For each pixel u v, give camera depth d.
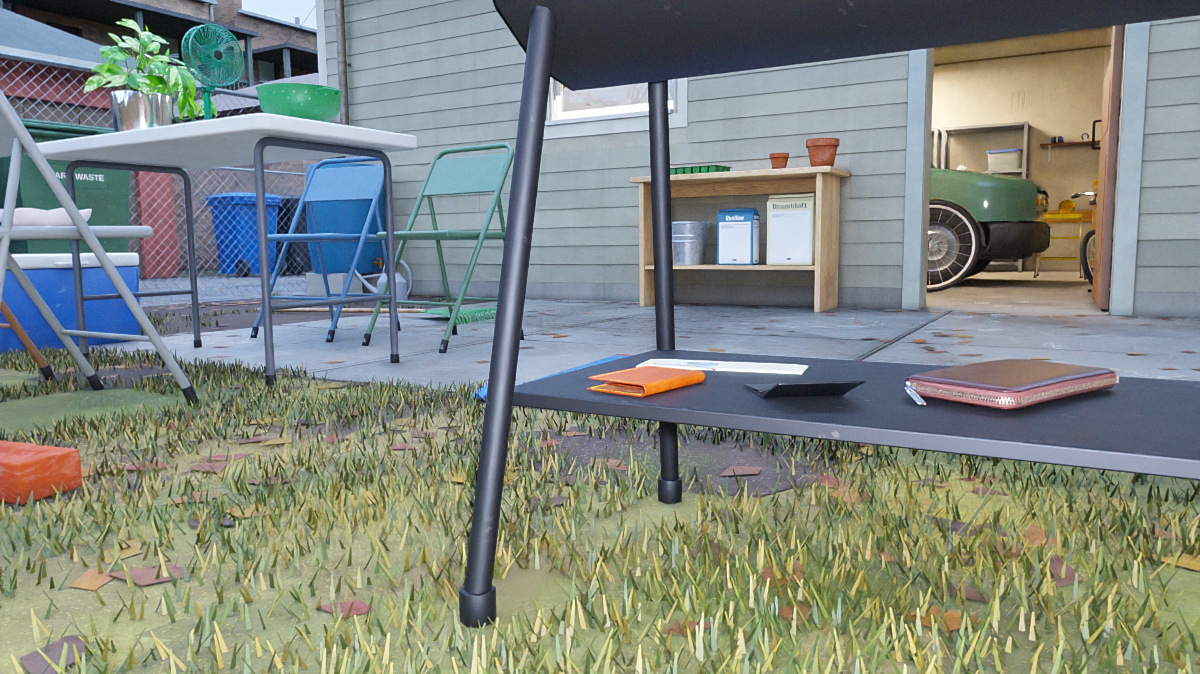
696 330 3.655
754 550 1.045
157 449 1.616
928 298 5.474
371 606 0.849
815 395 0.805
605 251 5.589
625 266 5.524
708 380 0.911
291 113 2.436
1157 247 4.026
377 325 4.060
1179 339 3.132
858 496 1.249
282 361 2.819
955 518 1.131
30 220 1.886
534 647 0.800
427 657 0.766
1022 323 3.790
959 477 1.356
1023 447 0.619
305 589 0.941
